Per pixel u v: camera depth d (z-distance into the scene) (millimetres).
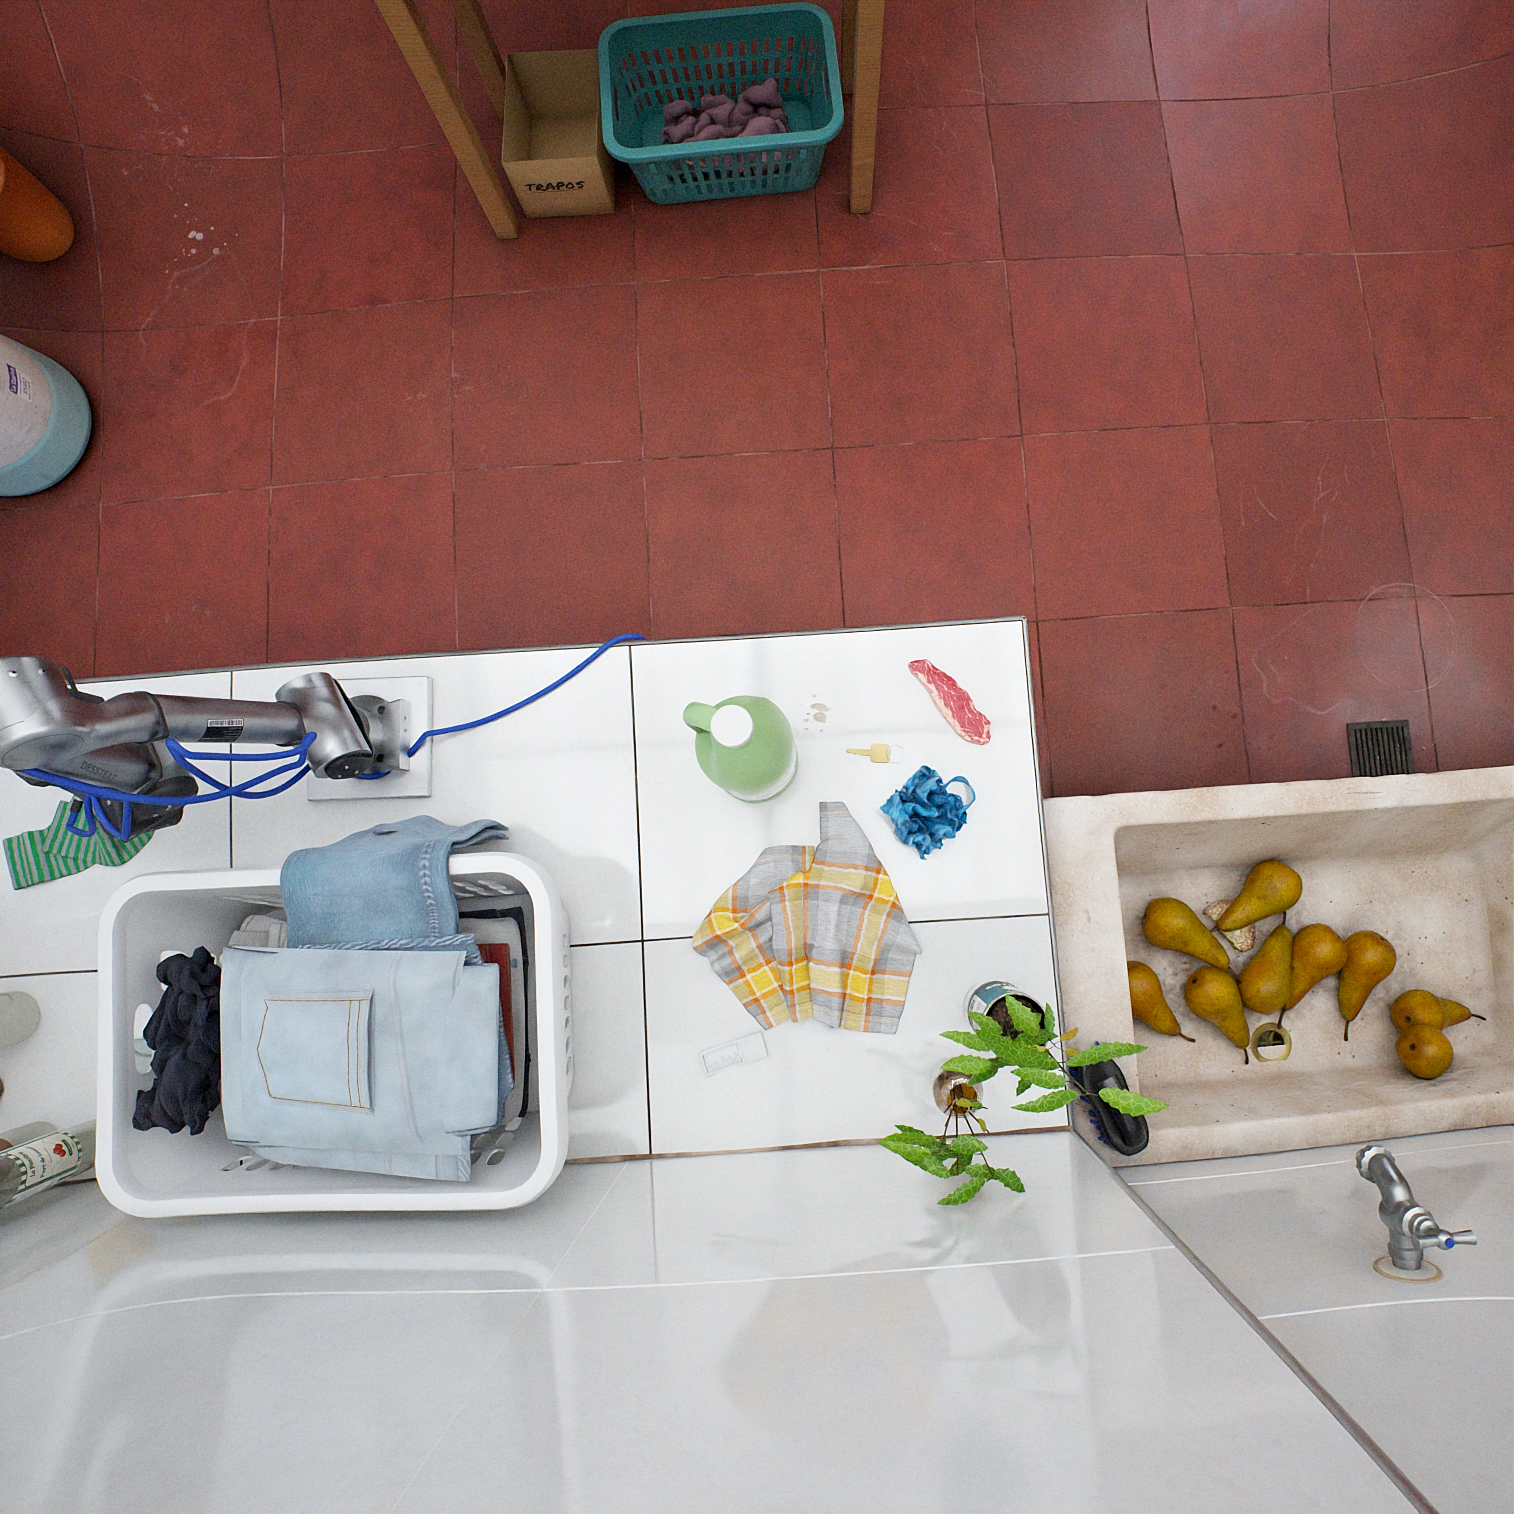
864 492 2188
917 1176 999
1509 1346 702
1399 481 2191
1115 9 2330
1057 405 2210
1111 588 2163
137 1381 655
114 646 2149
